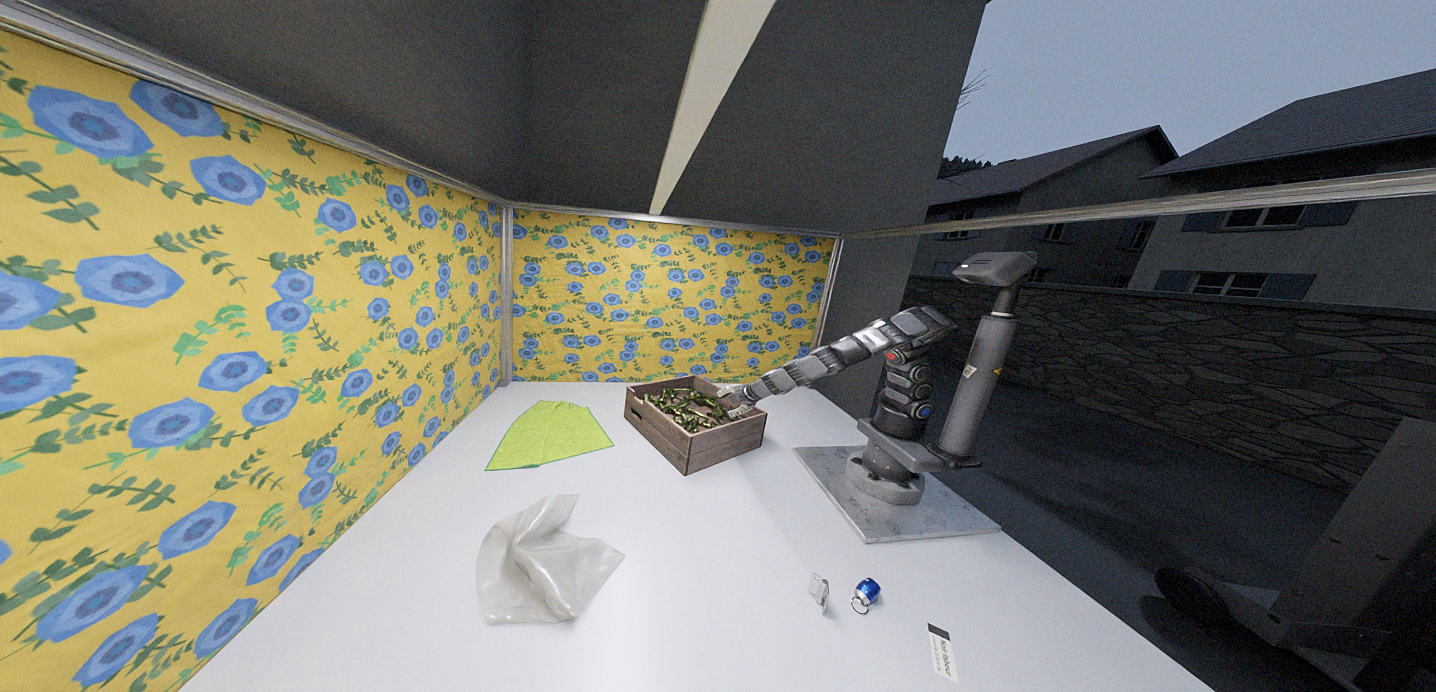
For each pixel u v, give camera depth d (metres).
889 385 0.754
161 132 0.313
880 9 1.549
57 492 0.273
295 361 0.459
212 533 0.382
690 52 1.466
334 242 0.502
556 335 1.241
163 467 0.336
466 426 0.927
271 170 0.408
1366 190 0.359
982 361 0.616
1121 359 3.158
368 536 0.566
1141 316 3.058
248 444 0.411
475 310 0.974
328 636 0.422
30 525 0.262
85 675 0.297
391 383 0.652
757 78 1.537
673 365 1.348
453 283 0.842
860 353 0.524
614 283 1.227
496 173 1.142
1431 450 0.940
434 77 0.771
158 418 0.329
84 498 0.287
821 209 1.746
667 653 0.432
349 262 0.531
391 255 0.621
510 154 1.246
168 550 0.345
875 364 2.052
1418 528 0.953
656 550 0.582
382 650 0.412
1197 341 2.745
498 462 0.782
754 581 0.539
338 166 0.497
